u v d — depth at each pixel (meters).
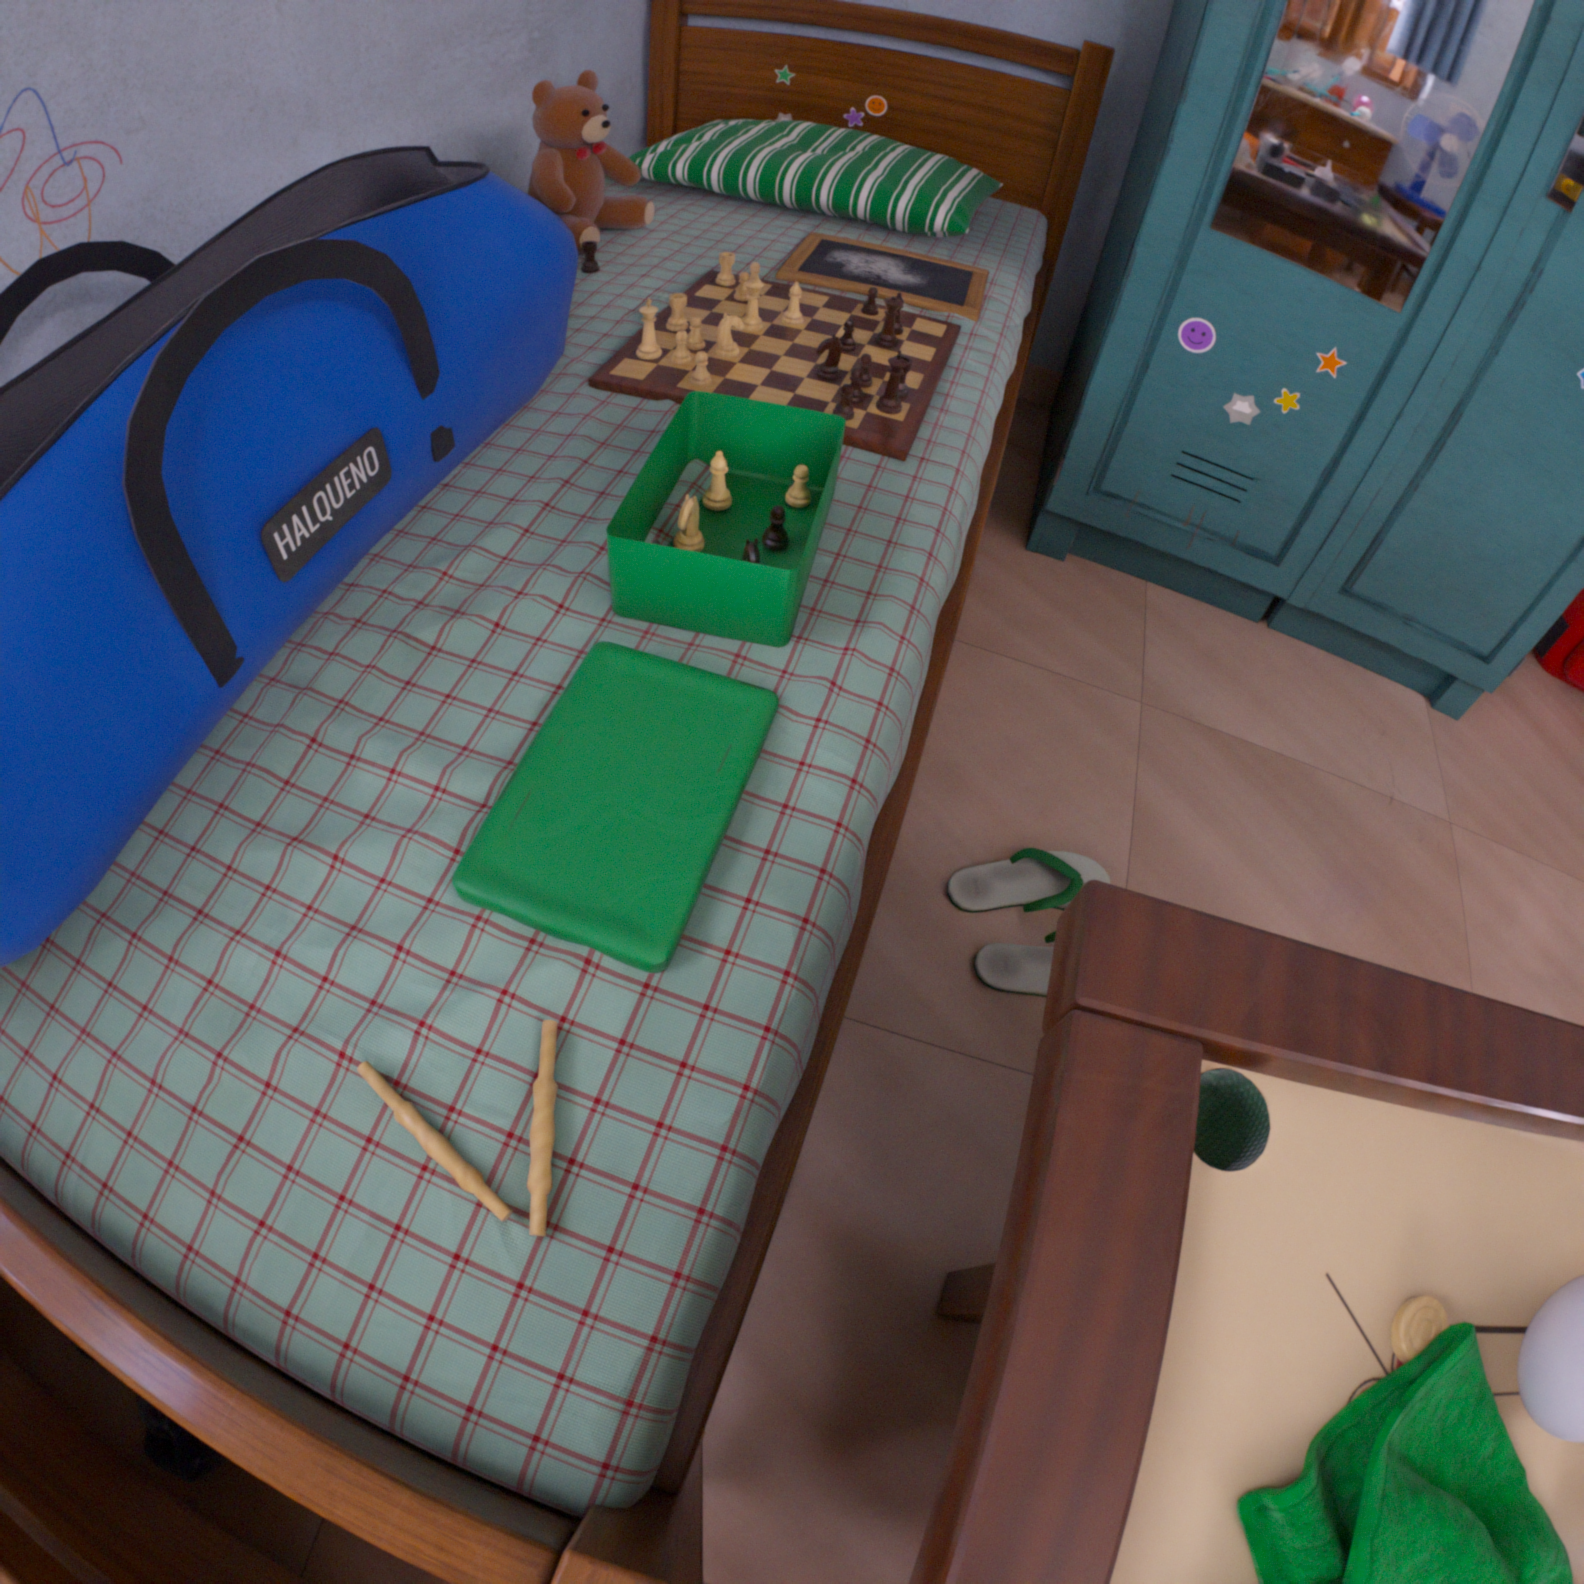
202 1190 0.350
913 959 0.947
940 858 1.025
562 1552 0.247
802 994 0.462
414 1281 0.345
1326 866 1.075
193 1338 0.279
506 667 0.562
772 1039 0.441
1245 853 1.073
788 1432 0.656
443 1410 0.313
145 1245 0.327
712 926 0.472
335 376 0.506
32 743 0.353
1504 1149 0.301
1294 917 1.023
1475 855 1.118
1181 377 1.024
